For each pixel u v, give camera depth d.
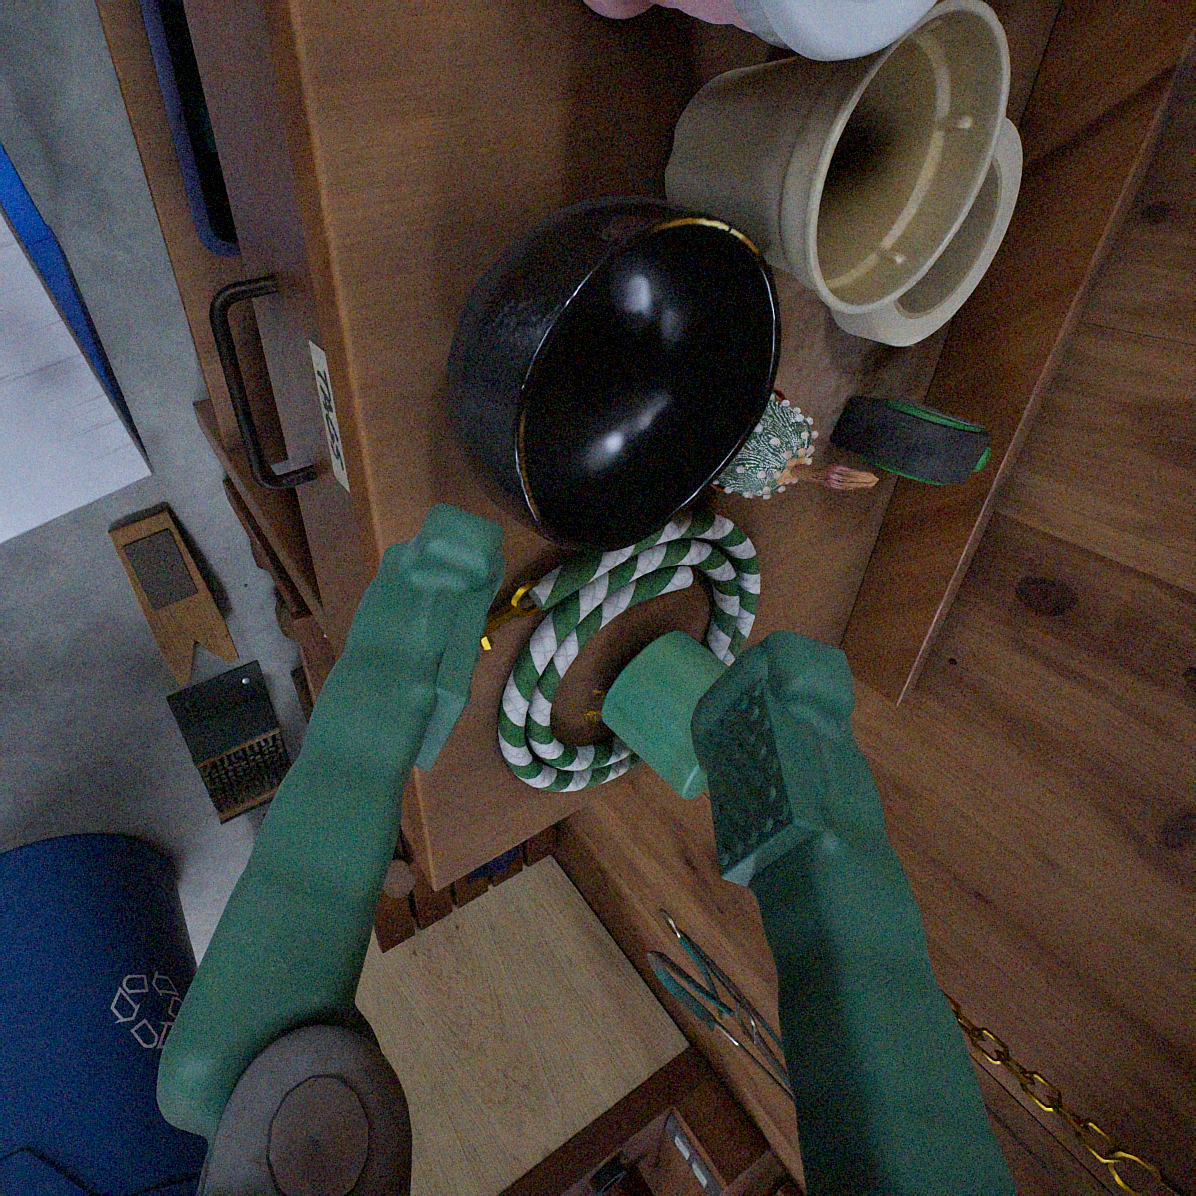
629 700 0.417
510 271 0.219
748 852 0.114
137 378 1.060
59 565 1.141
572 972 1.319
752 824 0.115
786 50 0.288
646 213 0.209
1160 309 0.377
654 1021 1.242
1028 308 0.406
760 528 0.456
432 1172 1.099
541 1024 1.253
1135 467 0.409
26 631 1.168
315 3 0.203
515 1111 1.153
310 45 0.207
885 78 0.254
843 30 0.175
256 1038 0.069
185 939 1.407
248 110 0.293
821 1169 0.085
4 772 1.276
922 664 0.555
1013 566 0.488
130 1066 1.079
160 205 0.777
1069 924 0.537
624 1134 1.109
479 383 0.222
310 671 0.895
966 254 0.385
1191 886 0.456
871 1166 0.079
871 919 0.099
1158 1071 0.514
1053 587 0.470
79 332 0.472
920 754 0.606
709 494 0.411
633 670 0.419
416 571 0.124
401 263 0.253
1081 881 0.519
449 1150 1.119
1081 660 0.469
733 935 0.975
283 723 1.552
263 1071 0.065
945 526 0.492
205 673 1.385
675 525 0.385
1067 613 0.467
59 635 1.199
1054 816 0.521
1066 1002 0.561
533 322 0.205
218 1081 0.066
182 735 1.428
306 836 0.084
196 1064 0.066
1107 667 0.457
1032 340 0.410
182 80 0.730
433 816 0.435
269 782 1.481
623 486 0.299
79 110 0.875
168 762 1.449
